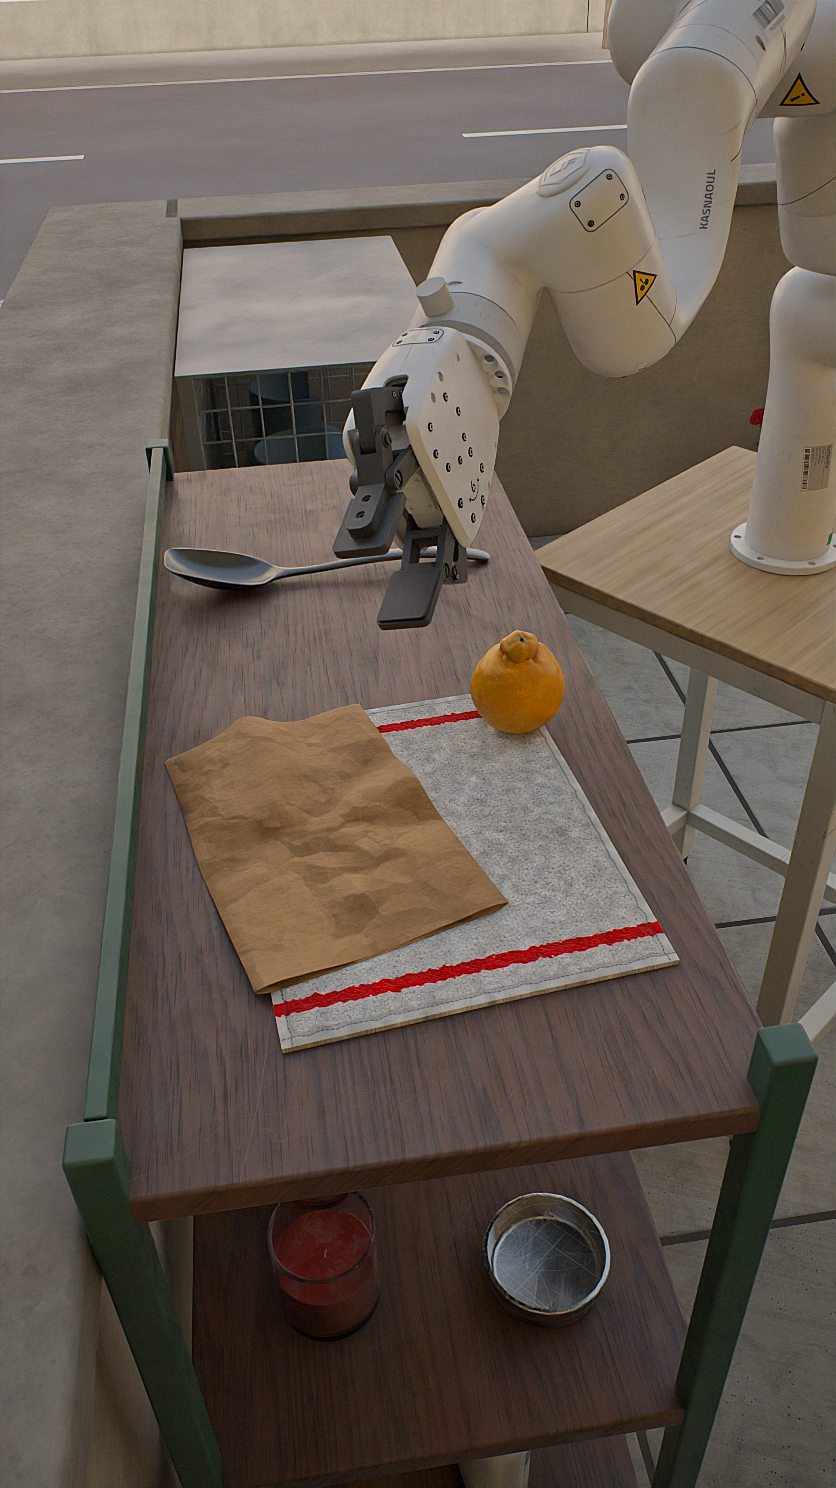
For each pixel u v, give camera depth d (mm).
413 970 684
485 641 983
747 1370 1321
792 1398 1295
